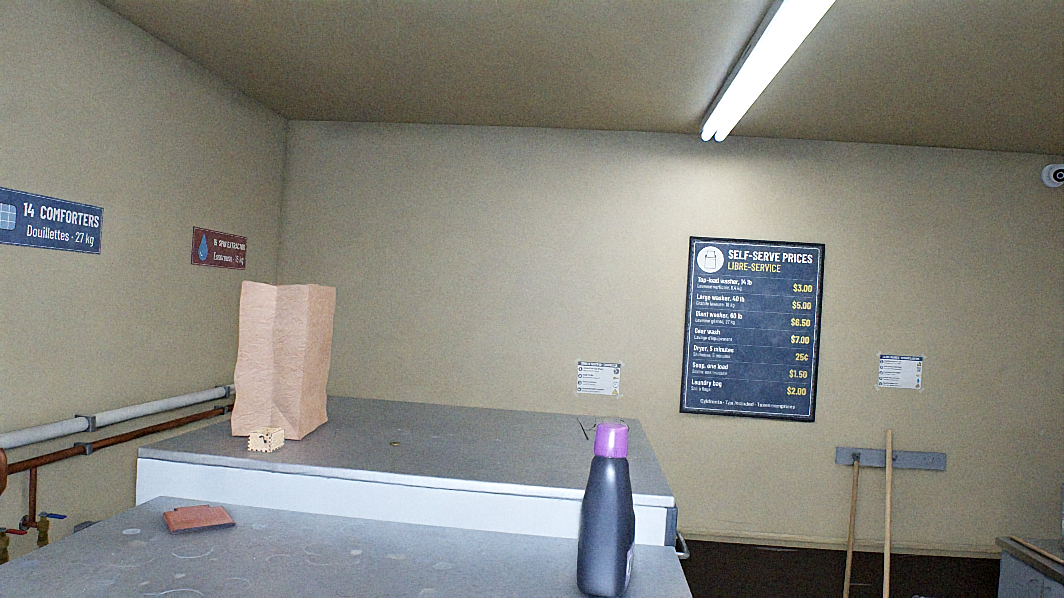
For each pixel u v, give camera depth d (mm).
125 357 2188
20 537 1767
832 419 3030
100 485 2090
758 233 3071
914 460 2978
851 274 3031
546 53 2216
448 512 1257
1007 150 2950
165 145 2331
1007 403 2958
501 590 957
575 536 1236
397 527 1195
